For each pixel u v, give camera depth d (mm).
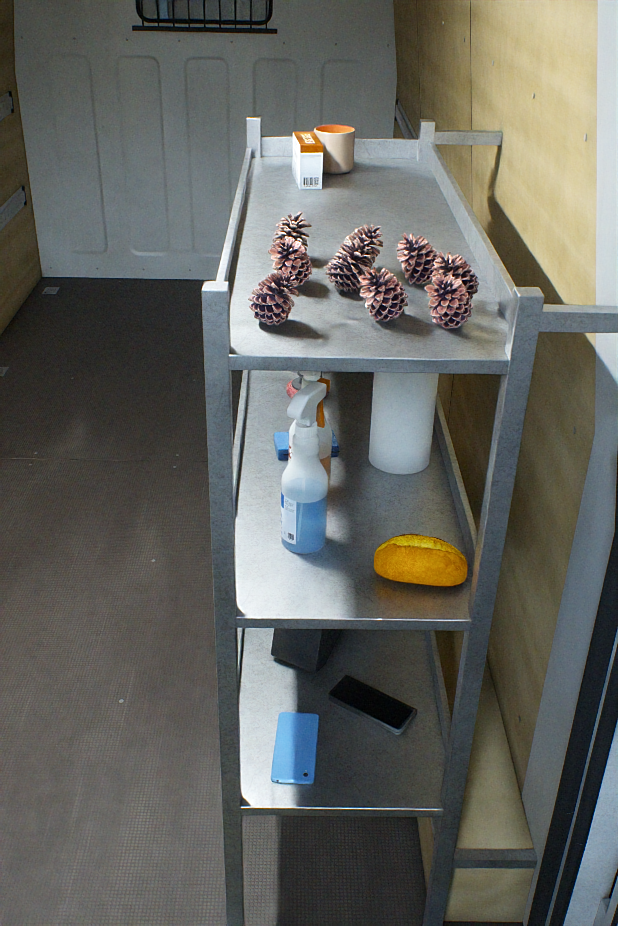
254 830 1953
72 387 3722
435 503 1551
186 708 2246
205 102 4385
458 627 1303
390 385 1547
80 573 2690
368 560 1411
